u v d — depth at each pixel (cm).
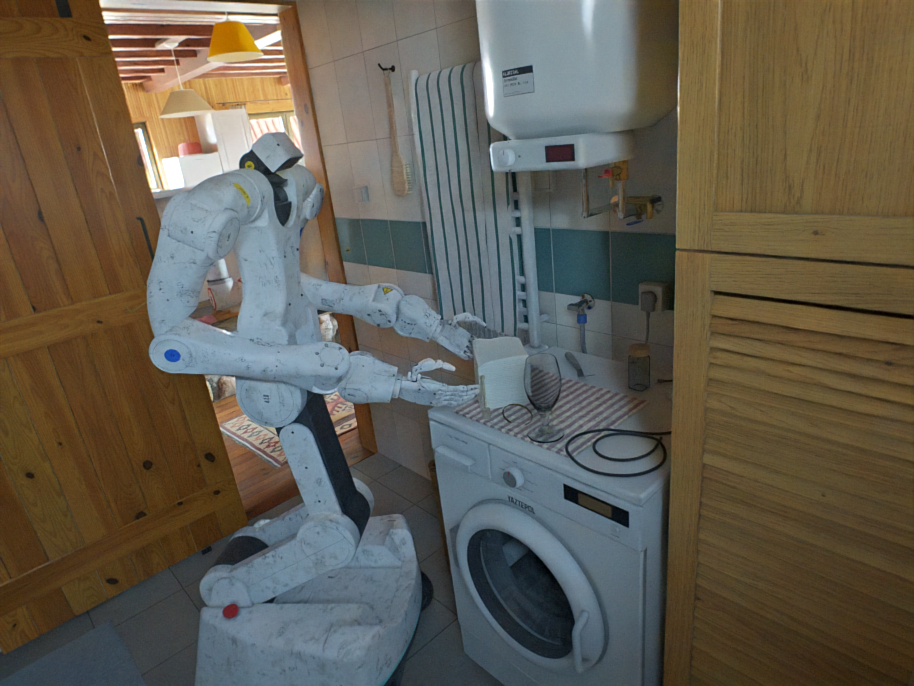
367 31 197.0
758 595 95.2
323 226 257.7
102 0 181.3
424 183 186.0
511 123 113.1
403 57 188.4
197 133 783.4
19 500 185.0
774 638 95.6
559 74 102.8
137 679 176.1
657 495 105.7
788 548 89.1
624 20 98.9
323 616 144.7
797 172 71.4
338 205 246.0
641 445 117.0
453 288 193.2
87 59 175.7
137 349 201.9
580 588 116.9
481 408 138.3
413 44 183.2
